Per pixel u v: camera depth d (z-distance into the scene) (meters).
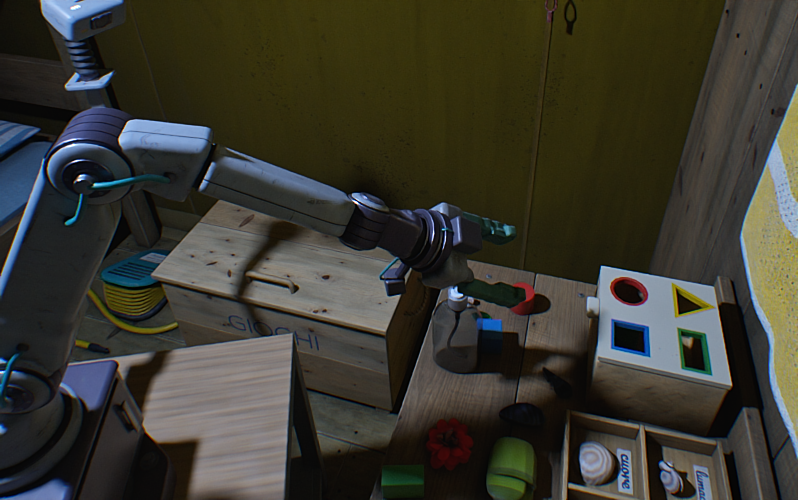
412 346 1.578
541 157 1.464
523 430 0.700
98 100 0.908
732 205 0.877
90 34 0.801
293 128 1.645
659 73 1.257
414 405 0.729
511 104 1.404
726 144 0.954
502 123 1.441
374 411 1.476
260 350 0.994
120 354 1.623
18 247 0.478
